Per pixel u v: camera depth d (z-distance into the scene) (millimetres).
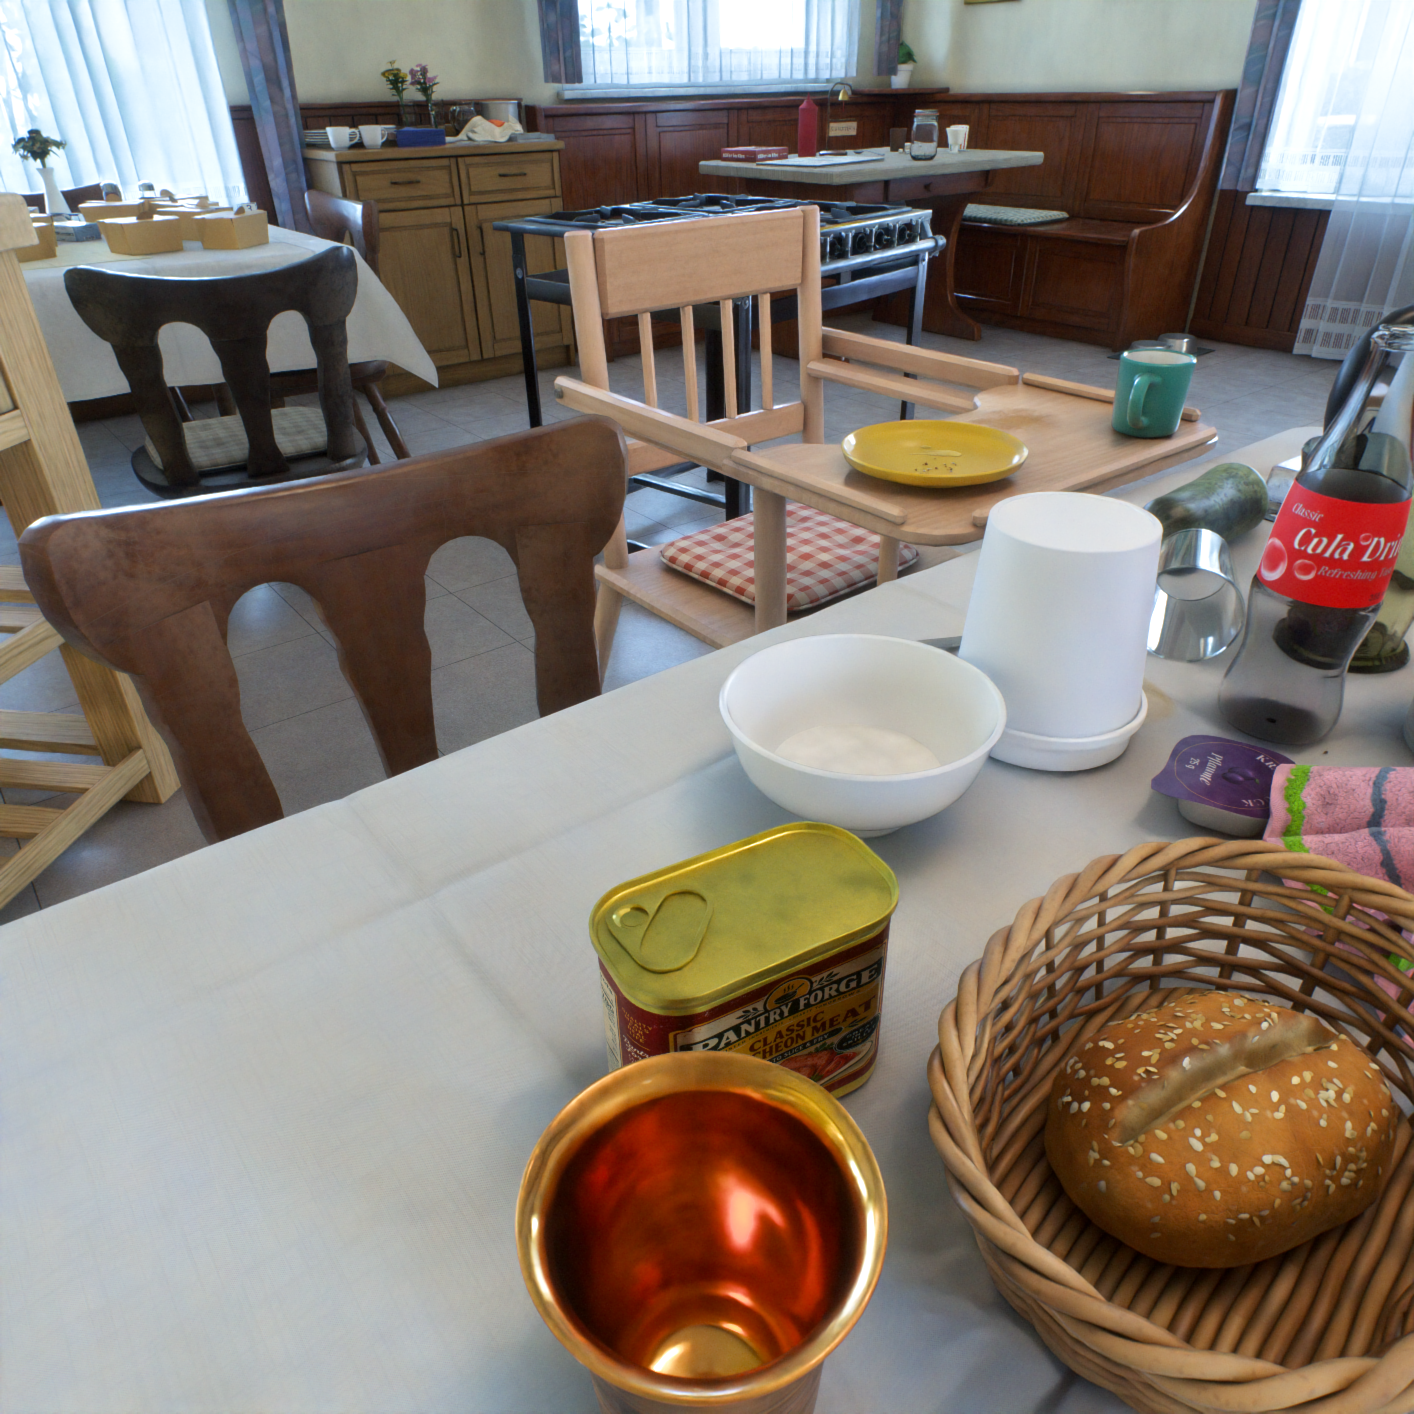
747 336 2082
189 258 2213
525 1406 289
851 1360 297
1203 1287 305
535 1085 379
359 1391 293
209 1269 324
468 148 3868
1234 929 396
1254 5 4196
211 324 1720
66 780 1672
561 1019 405
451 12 4121
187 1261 326
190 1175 352
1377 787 452
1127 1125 309
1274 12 3988
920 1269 319
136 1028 407
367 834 510
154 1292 318
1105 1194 303
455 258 4019
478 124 4125
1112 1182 302
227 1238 332
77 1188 348
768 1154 274
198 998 420
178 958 439
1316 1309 299
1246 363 4346
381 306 2375
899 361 1272
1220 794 489
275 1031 404
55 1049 399
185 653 762
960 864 482
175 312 1691
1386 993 367
